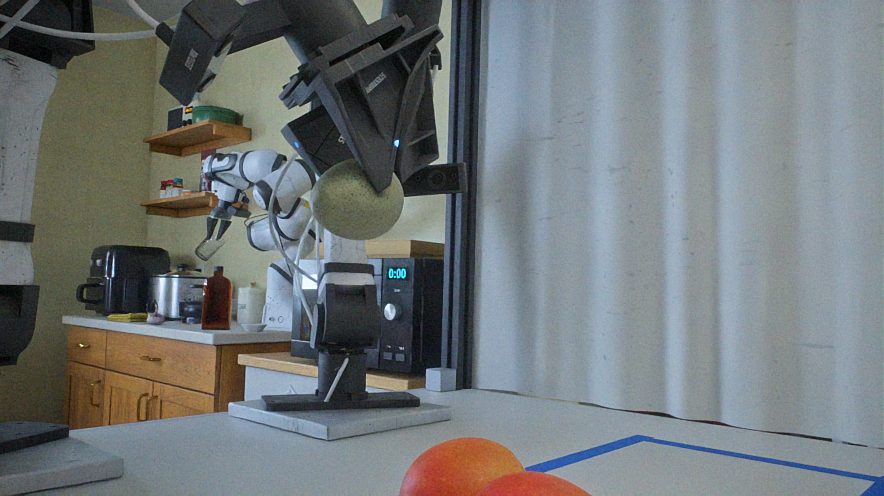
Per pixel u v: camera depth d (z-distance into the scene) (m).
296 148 0.536
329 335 0.870
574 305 1.126
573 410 1.024
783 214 0.917
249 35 0.469
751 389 0.918
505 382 1.218
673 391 1.004
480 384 1.232
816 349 0.884
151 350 2.471
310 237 2.494
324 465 0.665
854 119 0.861
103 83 3.520
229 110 2.991
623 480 0.641
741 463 0.721
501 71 1.257
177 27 0.421
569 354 1.126
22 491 0.546
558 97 1.166
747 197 0.939
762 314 0.917
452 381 1.193
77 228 3.418
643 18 1.073
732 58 0.970
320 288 0.911
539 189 1.176
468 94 1.234
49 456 0.602
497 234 1.242
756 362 0.917
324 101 0.460
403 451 0.732
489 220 1.248
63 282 3.368
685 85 1.012
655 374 1.037
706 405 0.974
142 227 3.651
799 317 0.901
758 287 0.922
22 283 0.603
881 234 0.833
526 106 1.208
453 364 1.207
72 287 3.397
